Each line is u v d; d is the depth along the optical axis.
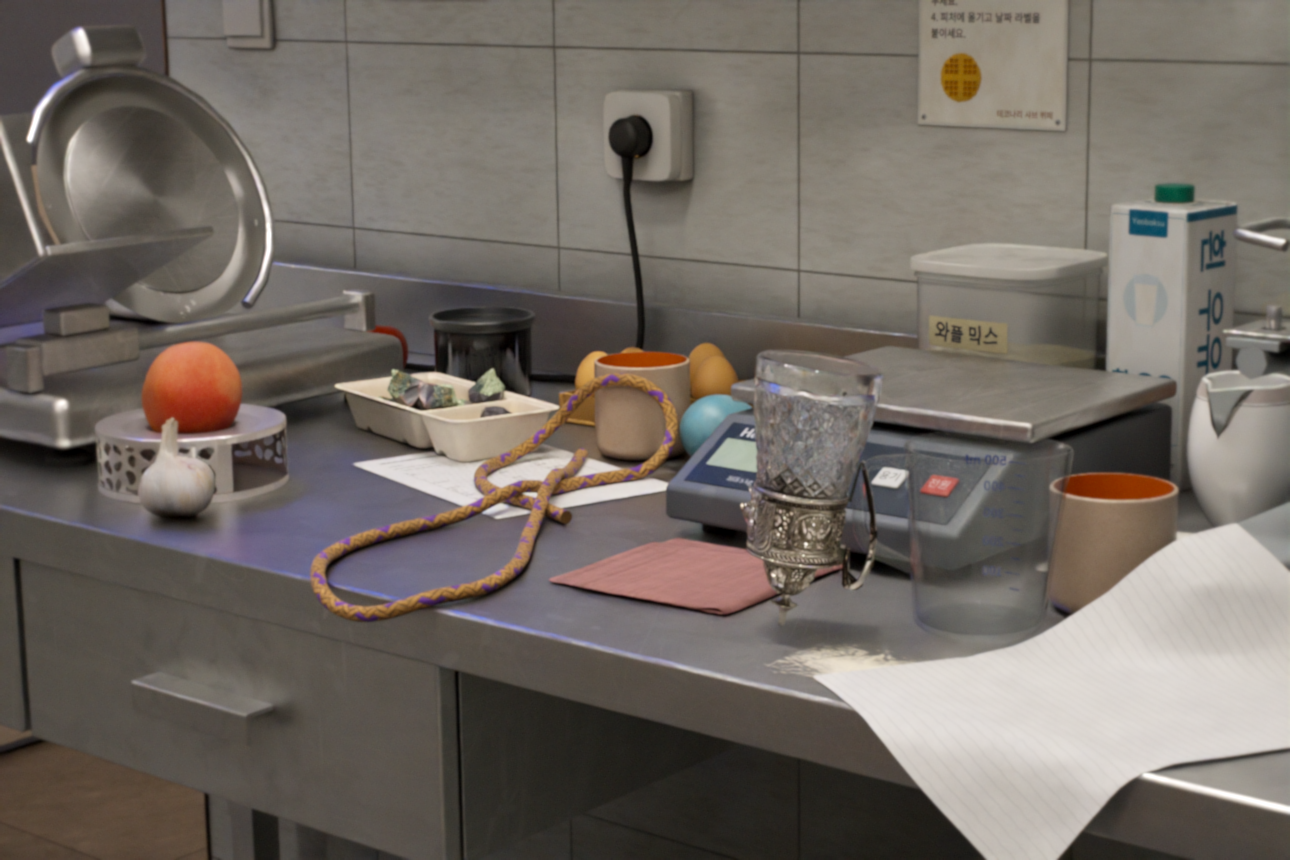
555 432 2.083
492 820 1.624
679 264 2.293
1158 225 1.801
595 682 1.457
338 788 1.650
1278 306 1.489
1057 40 1.987
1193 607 1.391
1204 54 1.906
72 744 1.848
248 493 1.853
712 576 1.589
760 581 1.574
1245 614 1.389
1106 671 1.385
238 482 1.905
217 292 2.255
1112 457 1.708
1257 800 1.179
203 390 1.856
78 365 1.991
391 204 2.537
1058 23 1.983
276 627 1.665
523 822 1.649
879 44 2.104
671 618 1.508
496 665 1.511
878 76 2.110
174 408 1.856
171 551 1.708
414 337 2.490
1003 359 1.852
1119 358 1.844
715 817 2.381
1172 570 1.403
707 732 1.404
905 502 1.603
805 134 2.172
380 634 1.577
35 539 1.814
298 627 1.631
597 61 2.318
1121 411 1.700
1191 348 1.808
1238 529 1.428
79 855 3.475
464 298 2.433
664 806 2.424
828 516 1.448
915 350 1.897
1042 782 1.245
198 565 1.691
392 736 1.604
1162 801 1.211
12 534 1.833
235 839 2.747
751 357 2.204
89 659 1.815
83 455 1.980
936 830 2.206
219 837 2.914
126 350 2.028
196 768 1.751
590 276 2.370
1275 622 1.390
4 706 1.901
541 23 2.357
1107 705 1.325
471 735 1.597
